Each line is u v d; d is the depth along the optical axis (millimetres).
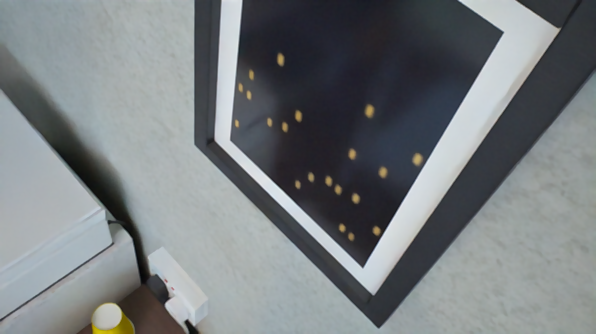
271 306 814
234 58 508
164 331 1218
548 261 369
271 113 511
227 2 469
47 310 1061
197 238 902
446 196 378
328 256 570
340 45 394
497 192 370
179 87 647
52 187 986
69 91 996
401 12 338
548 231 355
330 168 488
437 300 489
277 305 793
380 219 473
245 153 594
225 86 548
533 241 369
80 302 1141
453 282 458
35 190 978
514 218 371
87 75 873
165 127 747
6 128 1043
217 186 722
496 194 371
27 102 1308
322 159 489
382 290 510
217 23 491
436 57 337
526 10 279
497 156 327
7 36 1115
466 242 419
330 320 684
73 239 983
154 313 1237
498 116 326
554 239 355
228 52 510
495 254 403
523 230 371
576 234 340
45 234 933
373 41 368
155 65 664
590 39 251
